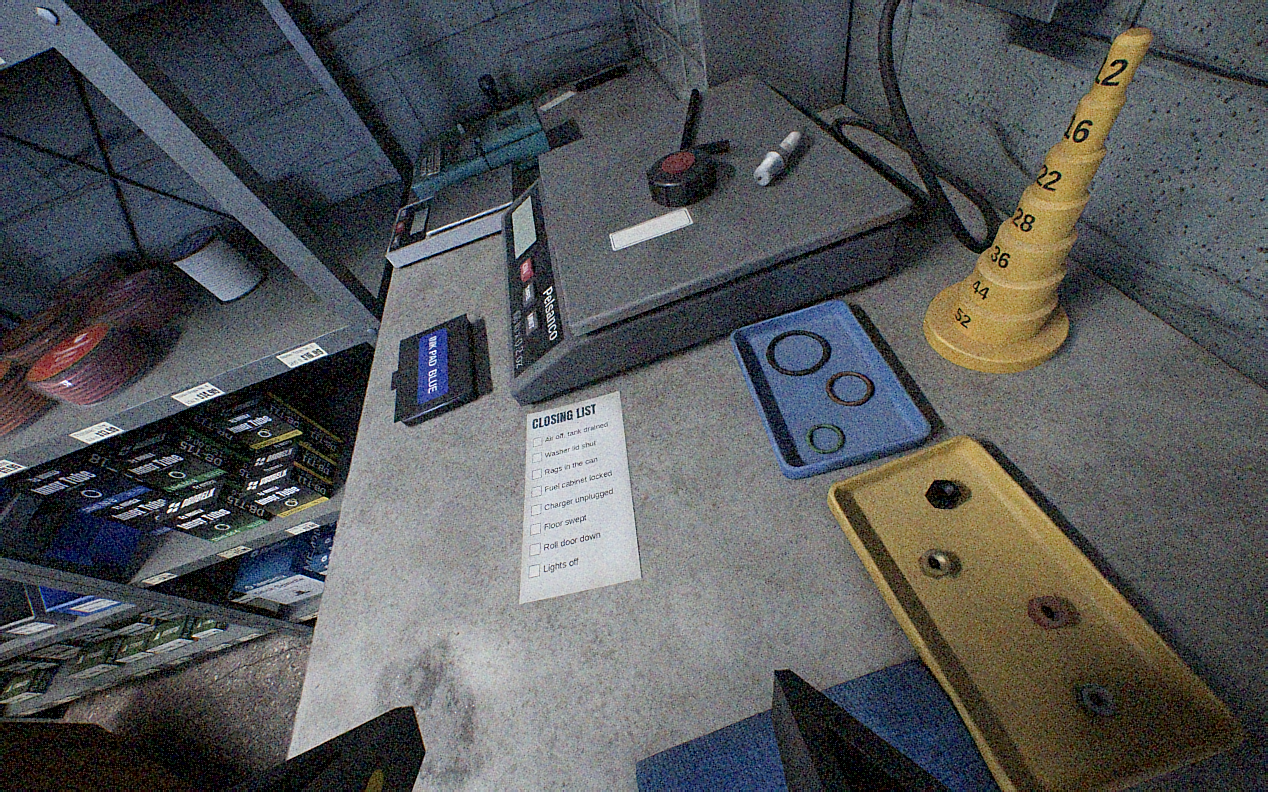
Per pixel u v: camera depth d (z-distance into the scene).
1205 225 0.250
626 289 0.321
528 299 0.391
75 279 0.820
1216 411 0.246
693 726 0.223
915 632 0.209
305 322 0.637
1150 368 0.268
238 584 1.110
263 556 1.142
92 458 0.816
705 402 0.334
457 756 0.241
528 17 0.742
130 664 1.279
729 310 0.338
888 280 0.358
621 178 0.417
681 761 0.201
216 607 1.082
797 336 0.345
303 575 1.130
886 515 0.254
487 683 0.259
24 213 0.784
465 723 0.249
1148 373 0.266
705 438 0.317
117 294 0.721
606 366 0.353
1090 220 0.309
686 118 0.436
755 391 0.309
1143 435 0.248
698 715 0.225
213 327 0.700
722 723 0.221
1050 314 0.291
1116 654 0.198
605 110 0.703
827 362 0.324
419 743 0.111
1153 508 0.227
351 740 0.094
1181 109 0.243
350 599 0.313
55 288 0.819
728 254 0.315
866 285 0.361
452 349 0.424
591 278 0.339
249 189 0.459
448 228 0.553
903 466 0.262
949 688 0.194
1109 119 0.198
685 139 0.412
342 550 0.339
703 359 0.359
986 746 0.181
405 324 0.496
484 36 0.748
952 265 0.351
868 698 0.200
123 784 0.971
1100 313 0.296
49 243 0.825
